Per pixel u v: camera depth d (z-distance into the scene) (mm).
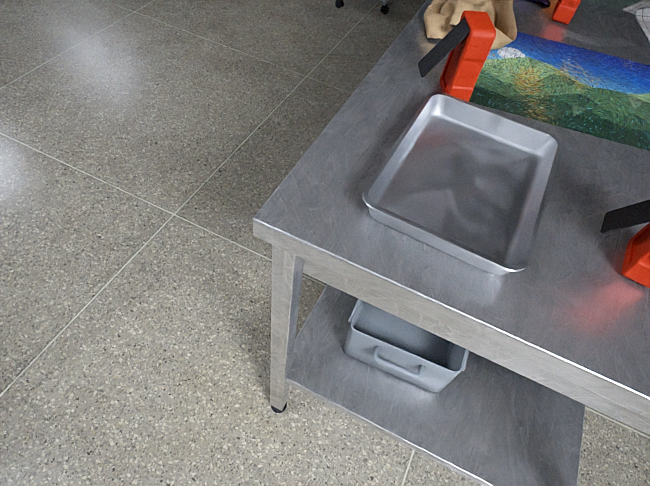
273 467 1213
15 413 1225
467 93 780
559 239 635
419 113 713
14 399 1246
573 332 545
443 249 587
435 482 1234
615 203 694
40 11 2441
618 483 1285
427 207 641
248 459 1219
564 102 848
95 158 1828
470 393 1118
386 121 756
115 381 1305
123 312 1437
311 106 2192
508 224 638
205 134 1987
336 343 1160
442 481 1238
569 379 542
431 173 685
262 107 2146
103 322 1409
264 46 2472
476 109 742
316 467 1225
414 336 1192
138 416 1254
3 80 2060
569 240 636
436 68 874
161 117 2024
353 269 577
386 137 730
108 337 1382
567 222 657
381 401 1082
